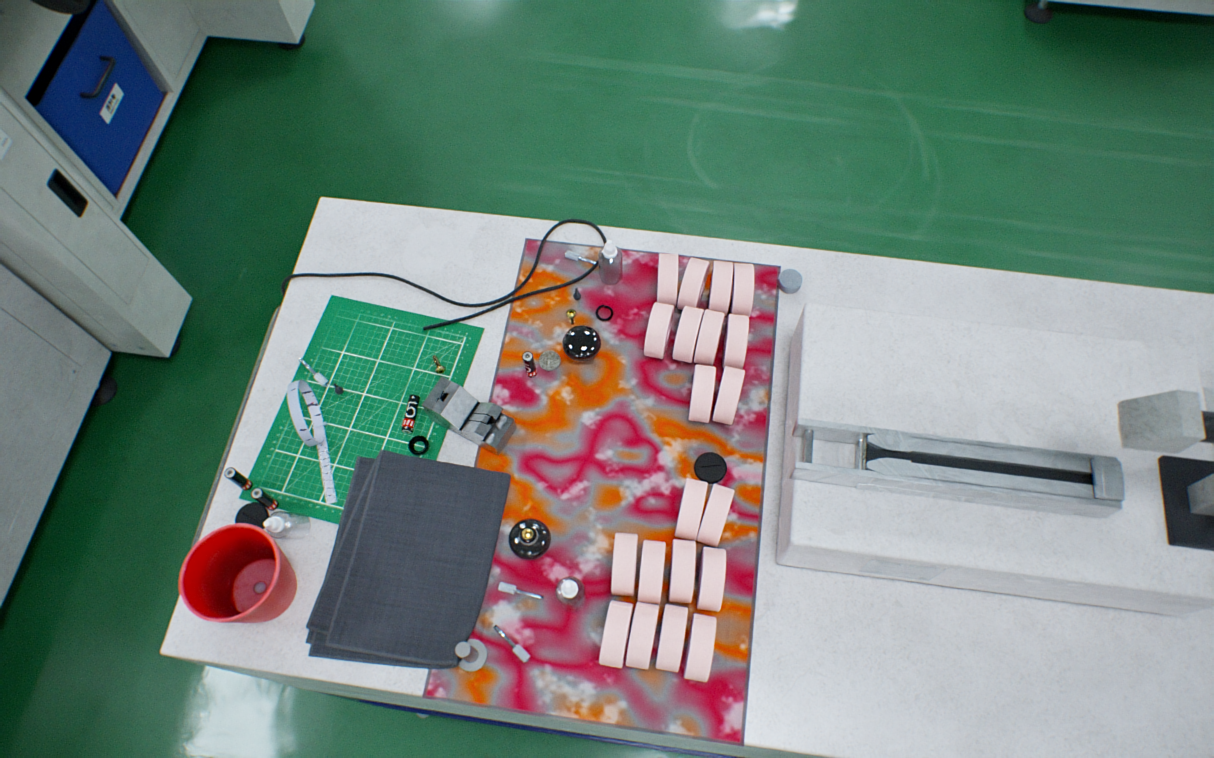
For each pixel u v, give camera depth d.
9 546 1.857
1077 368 0.951
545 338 1.101
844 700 0.909
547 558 0.979
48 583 1.984
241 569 0.971
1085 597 0.908
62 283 1.817
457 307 1.124
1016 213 2.379
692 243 1.160
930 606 0.949
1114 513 0.880
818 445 0.918
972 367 0.954
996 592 0.954
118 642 1.923
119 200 2.317
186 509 2.055
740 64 2.633
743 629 0.942
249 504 1.005
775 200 2.411
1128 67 2.605
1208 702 0.900
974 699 0.906
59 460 1.979
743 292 1.052
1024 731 0.892
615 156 2.488
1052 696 0.906
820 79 2.602
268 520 0.922
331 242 1.172
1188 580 0.849
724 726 0.899
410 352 1.094
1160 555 0.860
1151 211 2.375
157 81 2.446
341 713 1.851
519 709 0.910
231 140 2.543
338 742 1.826
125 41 2.262
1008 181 2.427
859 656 0.928
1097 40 2.655
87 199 1.775
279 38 2.573
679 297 1.066
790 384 1.031
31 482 1.900
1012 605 0.947
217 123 2.573
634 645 0.874
